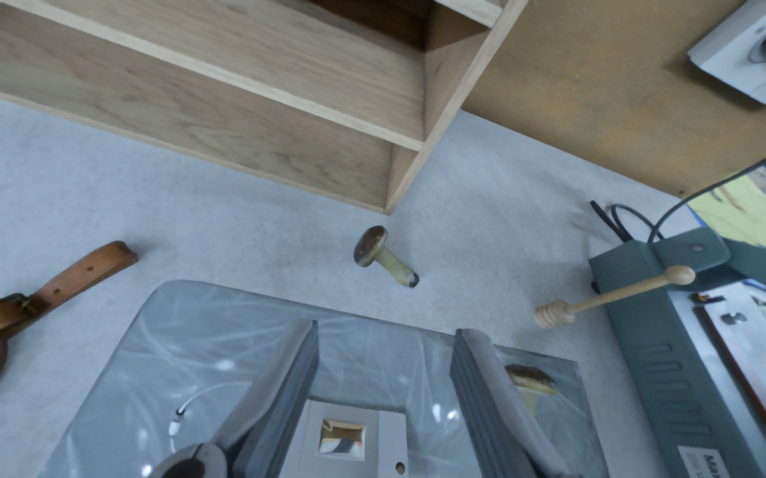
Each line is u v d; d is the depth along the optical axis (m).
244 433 0.068
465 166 0.339
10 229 0.159
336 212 0.240
